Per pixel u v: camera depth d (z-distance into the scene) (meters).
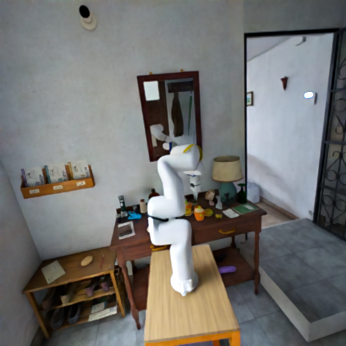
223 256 1.696
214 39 1.356
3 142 1.265
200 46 1.350
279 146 2.505
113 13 1.198
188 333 0.626
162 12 1.249
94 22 1.175
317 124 1.853
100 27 1.204
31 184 1.346
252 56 2.673
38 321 1.381
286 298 1.310
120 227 1.276
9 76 1.177
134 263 1.653
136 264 1.730
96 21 1.180
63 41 1.185
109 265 1.376
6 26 1.112
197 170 1.038
